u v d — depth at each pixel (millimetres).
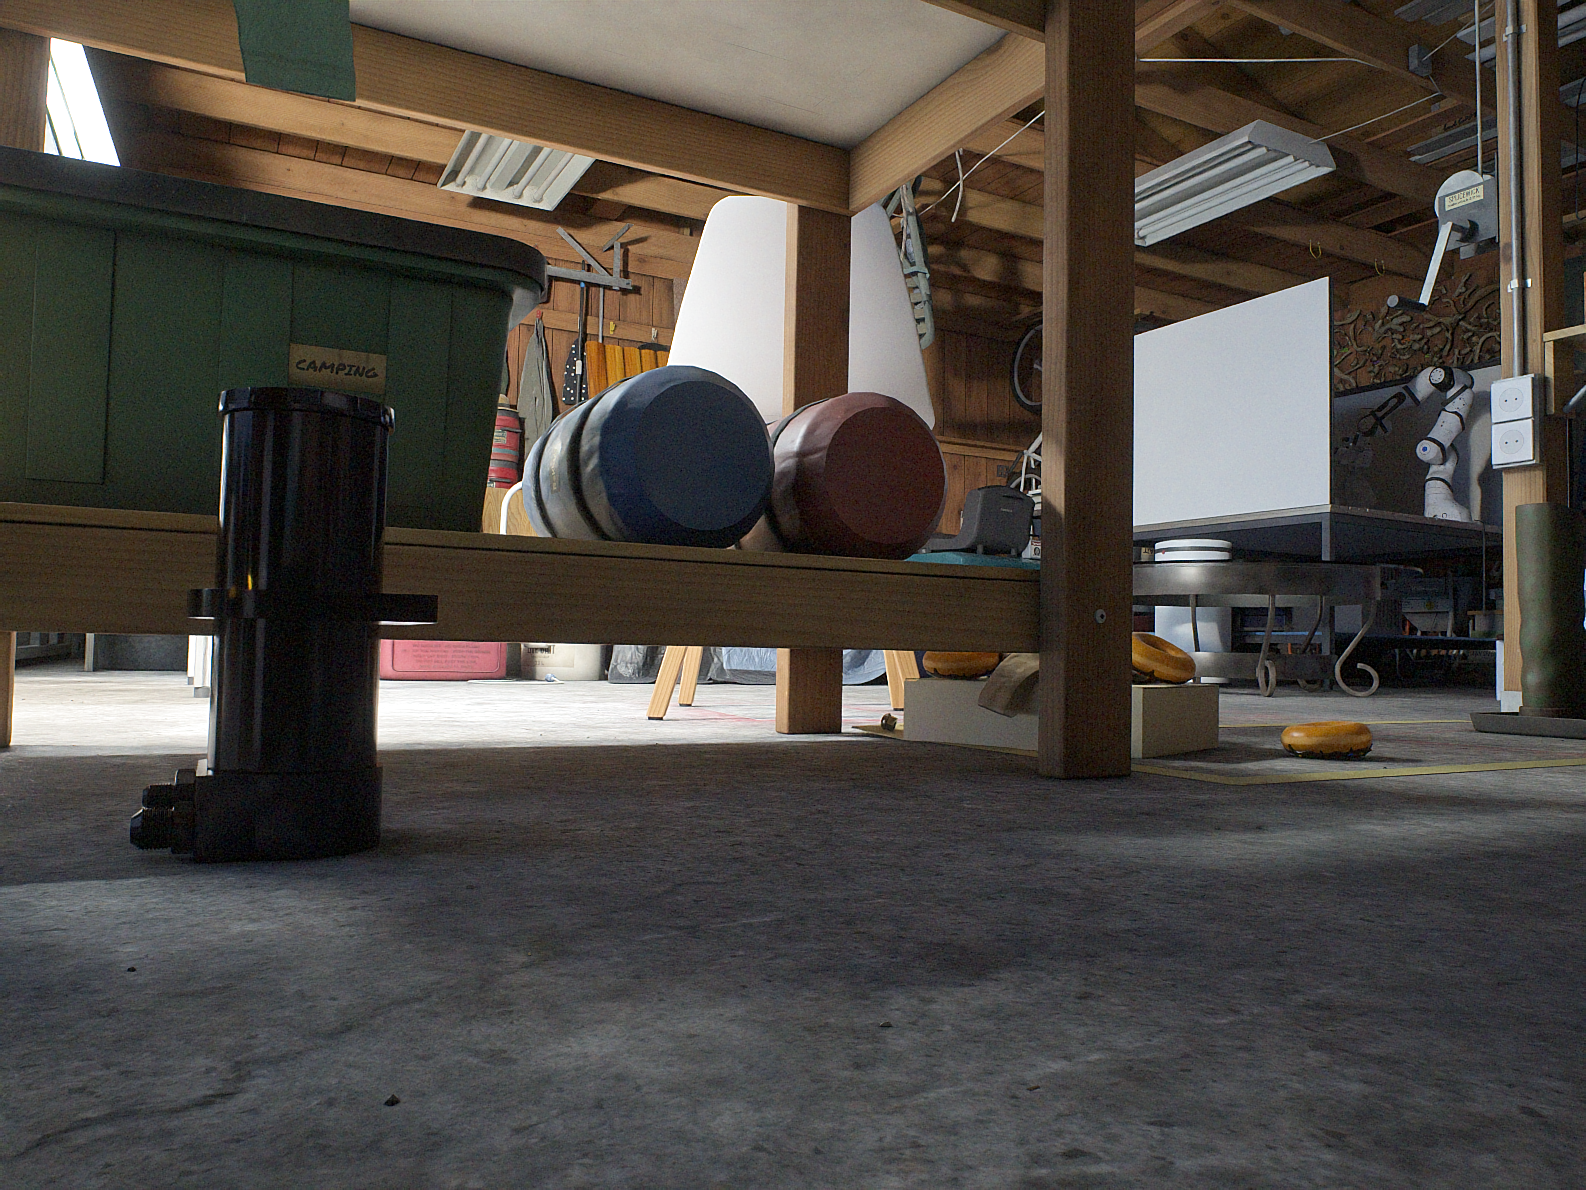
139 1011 349
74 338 832
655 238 7105
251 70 693
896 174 1495
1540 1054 336
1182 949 453
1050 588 1088
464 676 3390
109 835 656
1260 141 5076
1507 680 2353
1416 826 802
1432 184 5940
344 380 923
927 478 1168
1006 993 390
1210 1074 317
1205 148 5315
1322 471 4451
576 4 1256
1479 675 5886
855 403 1150
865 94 1449
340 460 618
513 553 863
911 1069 317
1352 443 5430
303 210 879
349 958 415
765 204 1774
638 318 7033
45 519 721
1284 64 6183
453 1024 346
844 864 621
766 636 962
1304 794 983
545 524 1194
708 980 399
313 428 610
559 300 6798
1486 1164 261
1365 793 998
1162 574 3568
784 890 551
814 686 1580
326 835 606
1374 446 6185
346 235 894
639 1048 329
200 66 1226
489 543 856
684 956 429
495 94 1373
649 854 638
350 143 5531
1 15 1134
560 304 6800
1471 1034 354
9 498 821
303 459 607
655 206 6282
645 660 3666
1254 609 7415
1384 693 4115
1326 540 4442
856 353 1817
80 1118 270
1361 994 395
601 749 1276
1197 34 6151
